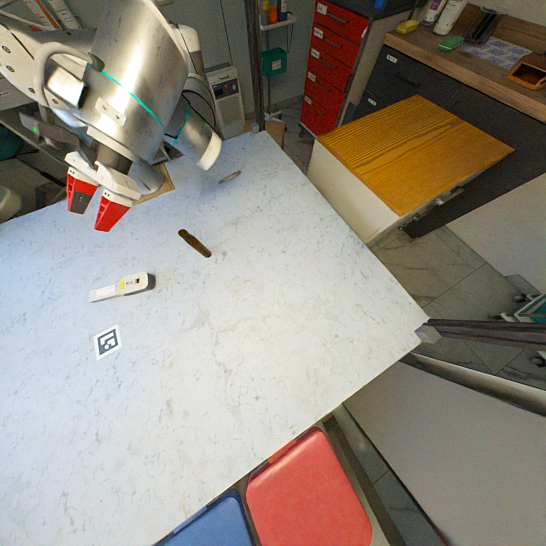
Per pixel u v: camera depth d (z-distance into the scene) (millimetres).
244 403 422
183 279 552
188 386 438
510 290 1231
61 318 513
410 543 794
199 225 632
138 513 354
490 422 438
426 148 712
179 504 358
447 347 1101
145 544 338
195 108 371
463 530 346
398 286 525
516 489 338
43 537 345
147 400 429
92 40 358
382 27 974
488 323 345
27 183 1599
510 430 403
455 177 645
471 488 379
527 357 1068
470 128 755
